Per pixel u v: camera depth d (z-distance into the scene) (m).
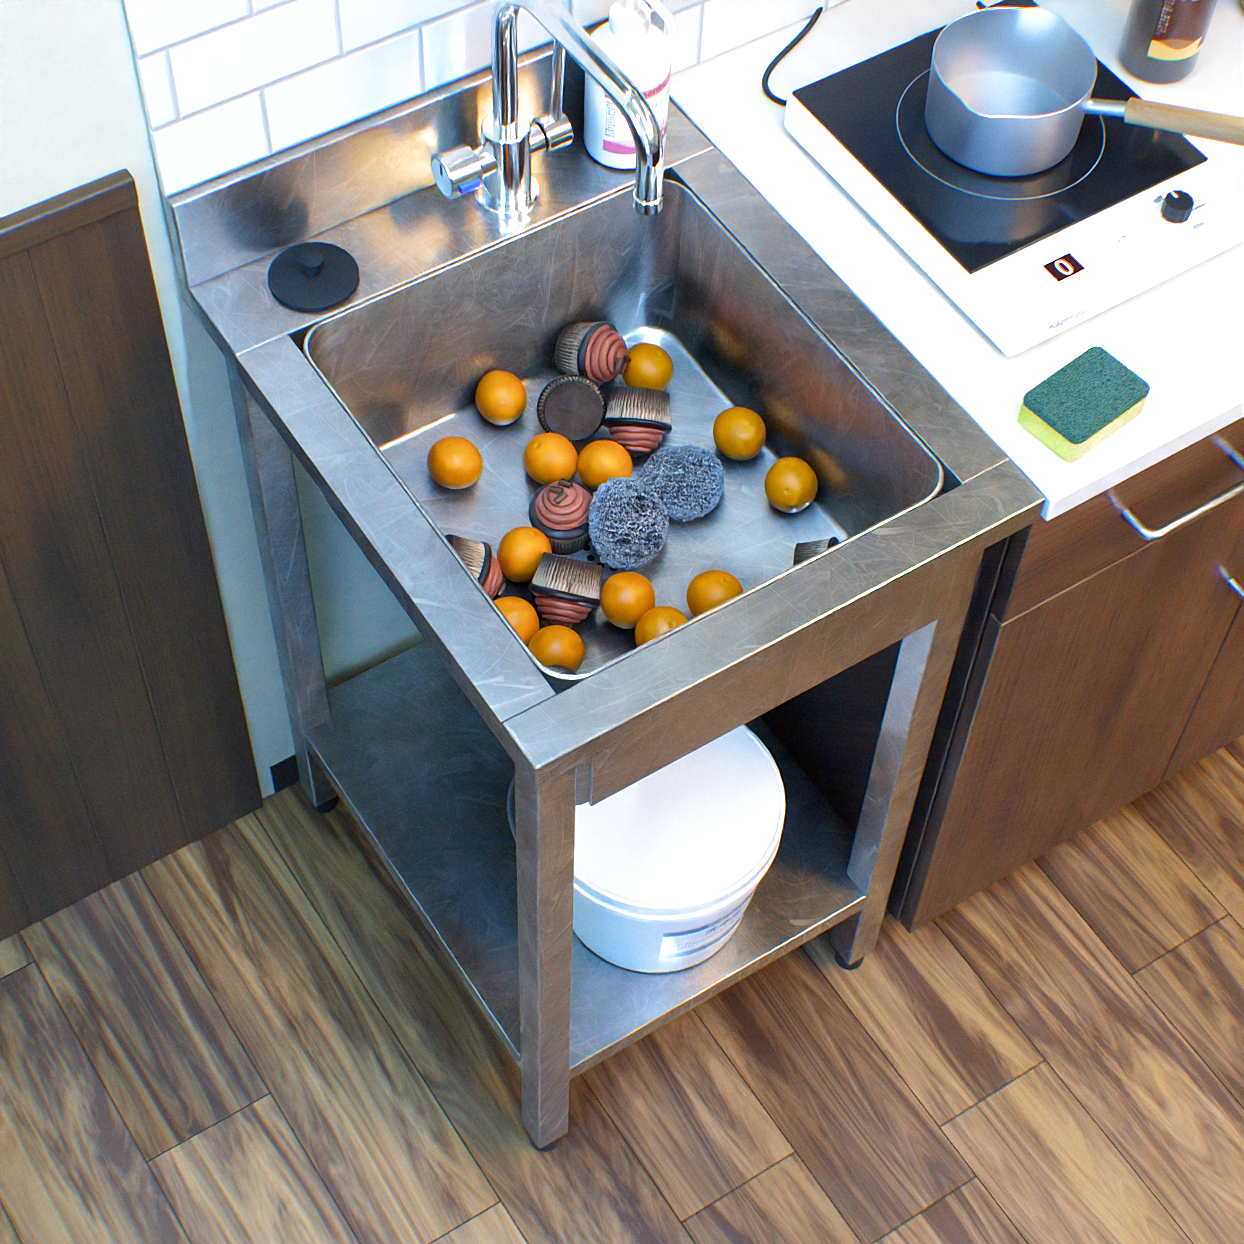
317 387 1.882
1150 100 2.111
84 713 2.334
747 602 1.768
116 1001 2.534
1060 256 1.923
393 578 1.780
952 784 2.245
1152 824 2.703
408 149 1.966
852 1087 2.499
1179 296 1.968
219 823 2.651
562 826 1.850
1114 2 2.189
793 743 2.555
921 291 1.963
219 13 1.749
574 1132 2.460
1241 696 2.565
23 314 1.867
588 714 1.704
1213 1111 2.495
